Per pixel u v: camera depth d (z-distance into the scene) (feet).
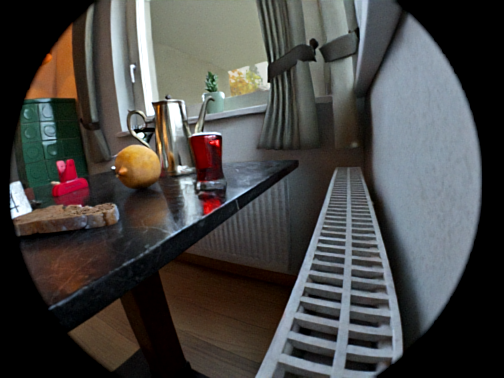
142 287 1.721
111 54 4.427
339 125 1.958
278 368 0.316
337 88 1.989
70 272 0.402
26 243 0.544
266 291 3.562
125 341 2.624
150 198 1.013
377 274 0.513
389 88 0.968
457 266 0.312
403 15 0.540
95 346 2.451
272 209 3.115
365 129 2.446
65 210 0.751
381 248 0.613
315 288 0.489
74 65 4.711
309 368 0.297
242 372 2.171
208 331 2.815
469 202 0.295
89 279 0.379
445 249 0.383
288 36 2.418
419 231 0.569
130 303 1.717
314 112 2.556
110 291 0.398
